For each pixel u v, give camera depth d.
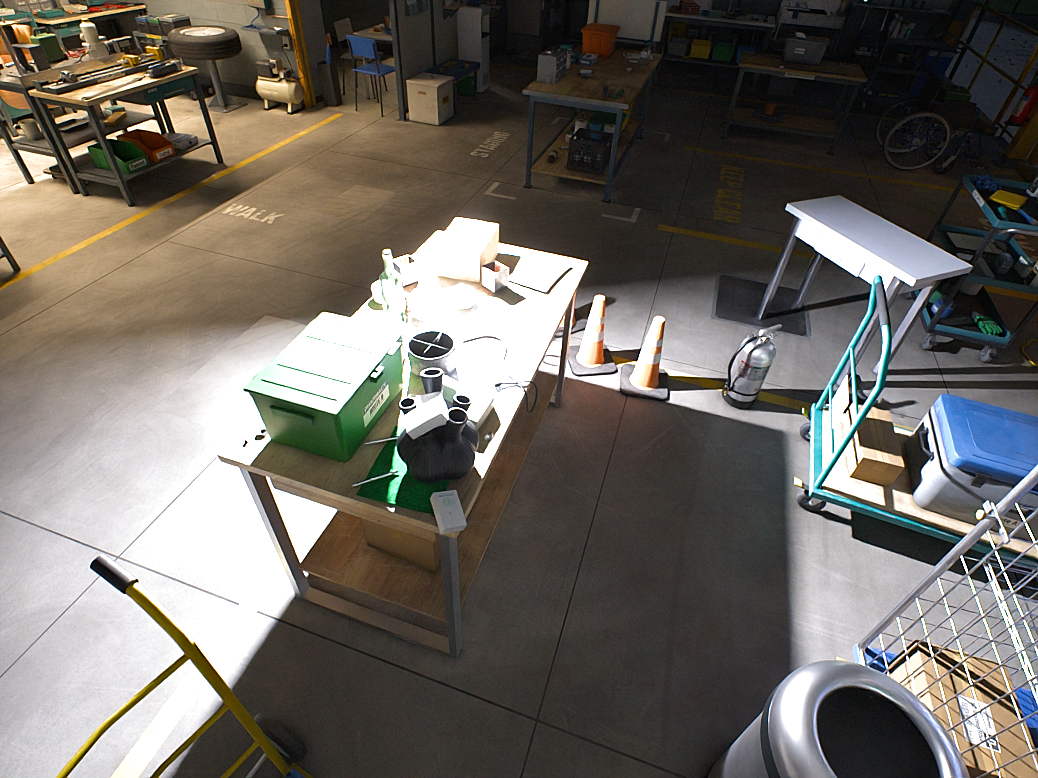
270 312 3.610
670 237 4.660
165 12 6.567
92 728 1.842
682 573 2.363
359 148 5.833
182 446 2.748
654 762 1.845
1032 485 1.333
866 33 9.290
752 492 2.702
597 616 2.206
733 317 3.817
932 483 2.354
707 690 2.020
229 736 1.843
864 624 2.233
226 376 3.139
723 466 2.817
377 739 1.857
